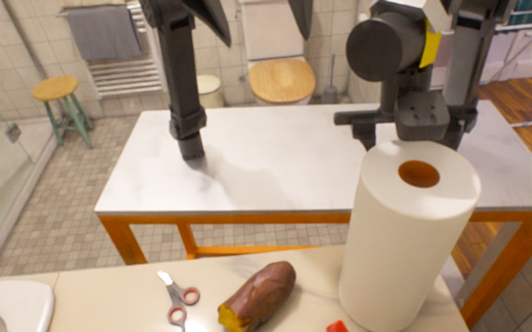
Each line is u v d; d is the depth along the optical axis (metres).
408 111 0.357
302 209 0.718
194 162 0.847
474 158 0.786
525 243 0.759
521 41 2.442
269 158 0.837
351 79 2.504
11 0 2.053
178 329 0.570
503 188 0.716
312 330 0.553
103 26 2.015
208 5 0.290
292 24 2.085
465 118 0.433
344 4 2.203
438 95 0.361
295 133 0.900
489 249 1.150
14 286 0.631
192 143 0.825
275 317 0.573
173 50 0.623
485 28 0.531
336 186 0.755
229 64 2.424
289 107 0.988
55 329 0.584
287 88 1.865
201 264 0.657
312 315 0.571
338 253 0.652
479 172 0.754
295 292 0.603
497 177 0.739
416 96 0.366
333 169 0.794
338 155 0.827
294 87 1.868
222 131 0.929
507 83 2.587
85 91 2.484
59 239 1.824
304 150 0.849
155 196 0.773
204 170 0.823
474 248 1.605
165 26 0.578
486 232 1.663
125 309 0.602
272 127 0.926
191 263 0.660
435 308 0.563
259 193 0.757
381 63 0.346
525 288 1.010
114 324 0.584
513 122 2.250
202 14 0.315
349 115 0.457
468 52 0.588
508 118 2.283
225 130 0.932
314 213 0.724
